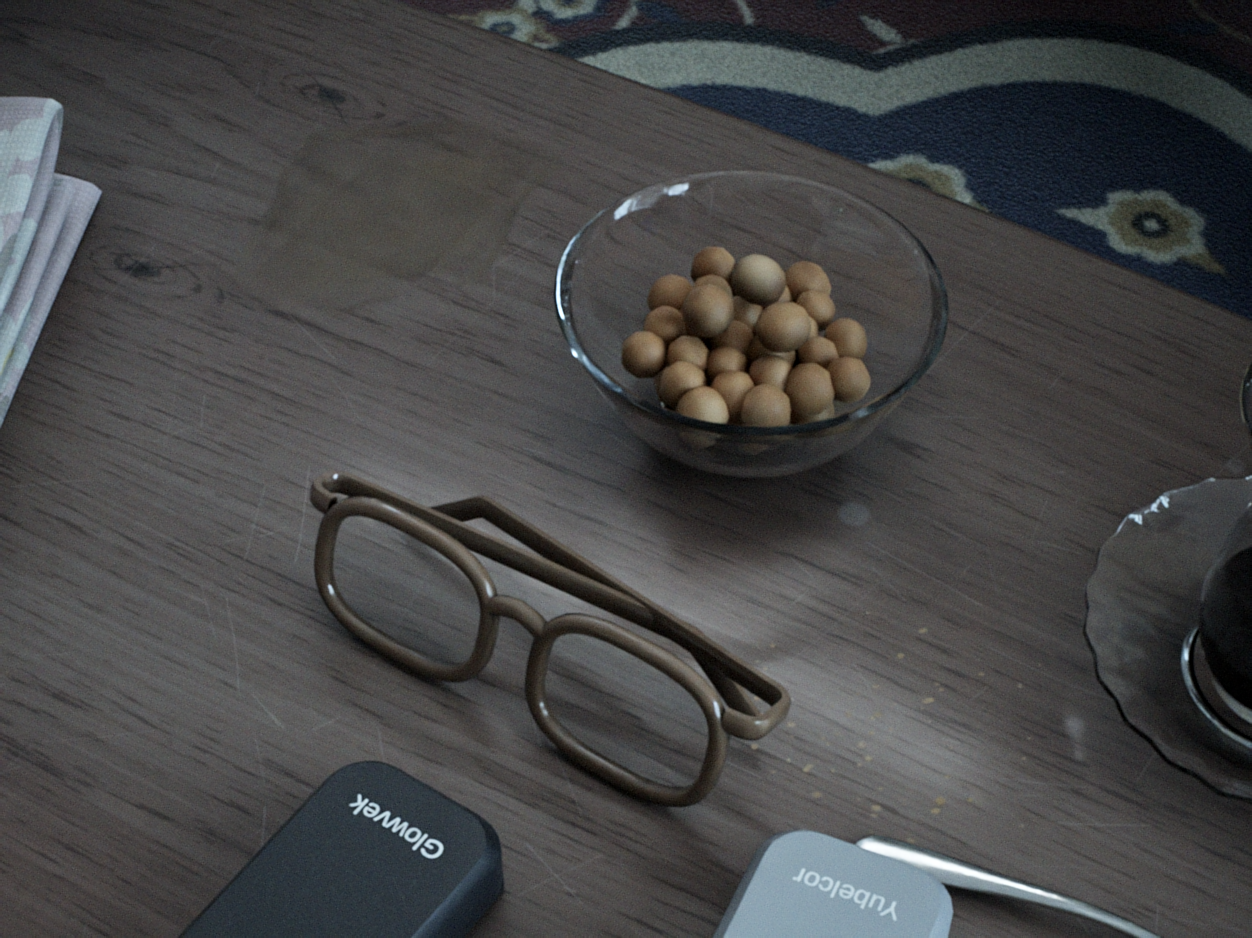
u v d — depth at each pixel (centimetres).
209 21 77.4
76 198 71.2
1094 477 63.8
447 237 70.1
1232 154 140.9
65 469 65.0
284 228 70.7
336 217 70.9
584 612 61.4
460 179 71.8
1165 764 58.0
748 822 57.4
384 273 69.3
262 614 61.7
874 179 71.5
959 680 59.8
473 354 67.2
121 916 56.2
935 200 70.9
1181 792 57.5
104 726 59.6
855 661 60.2
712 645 57.1
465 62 75.5
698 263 64.5
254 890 54.1
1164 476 63.8
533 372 66.7
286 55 76.0
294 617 61.6
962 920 55.5
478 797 58.0
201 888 56.7
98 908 56.4
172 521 63.7
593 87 74.5
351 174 72.2
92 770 58.8
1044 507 63.2
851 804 57.6
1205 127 142.6
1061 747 58.4
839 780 58.0
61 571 62.8
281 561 62.7
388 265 69.5
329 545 60.0
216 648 61.0
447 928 53.9
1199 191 138.7
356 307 68.5
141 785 58.5
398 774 55.9
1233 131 142.4
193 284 69.4
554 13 150.4
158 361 67.4
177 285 69.4
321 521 59.7
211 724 59.6
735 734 55.1
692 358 62.2
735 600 61.5
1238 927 55.1
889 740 58.7
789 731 59.0
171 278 69.6
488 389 66.3
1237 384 66.0
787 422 61.3
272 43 76.5
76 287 69.5
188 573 62.6
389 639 60.4
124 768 58.8
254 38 76.7
